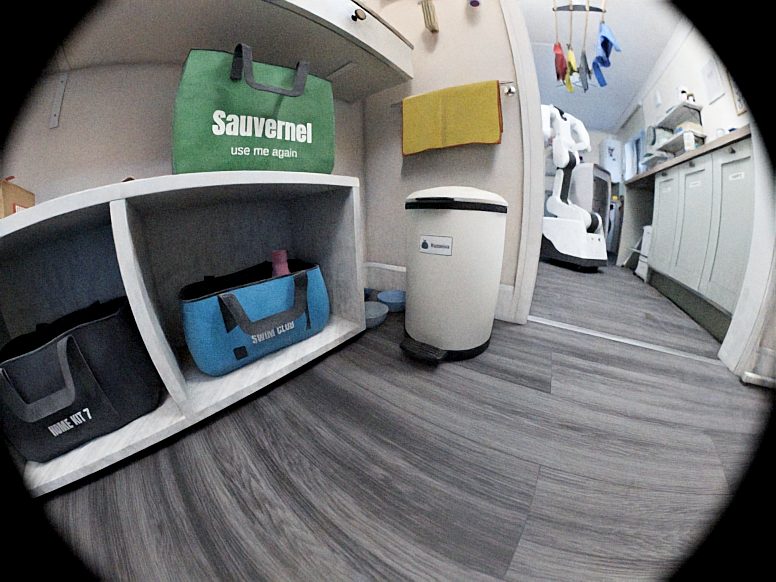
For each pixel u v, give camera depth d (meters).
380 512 0.199
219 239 0.493
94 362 0.154
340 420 0.352
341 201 0.504
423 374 0.468
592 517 0.121
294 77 0.325
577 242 1.267
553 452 0.241
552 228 1.457
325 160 0.445
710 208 0.301
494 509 0.184
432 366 0.493
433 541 0.158
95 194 0.117
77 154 0.141
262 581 0.093
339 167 0.772
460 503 0.202
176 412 0.255
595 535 0.096
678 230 0.593
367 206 0.923
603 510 0.121
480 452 0.274
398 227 0.860
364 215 0.938
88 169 0.178
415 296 0.518
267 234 0.606
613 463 0.177
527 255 0.590
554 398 0.348
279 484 0.225
